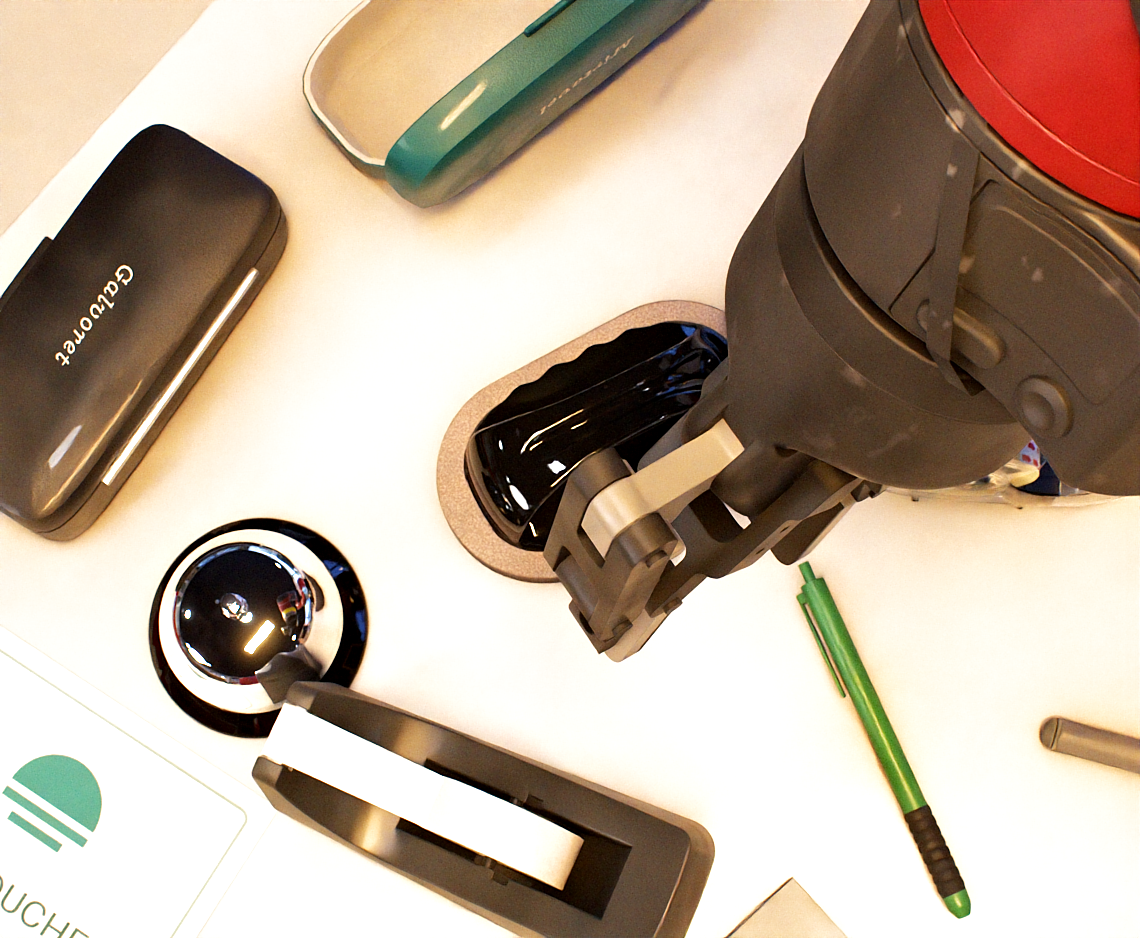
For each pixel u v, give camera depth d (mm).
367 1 789
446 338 783
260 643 715
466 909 730
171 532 769
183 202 754
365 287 789
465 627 755
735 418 415
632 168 796
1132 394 331
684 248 787
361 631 751
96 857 740
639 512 413
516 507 727
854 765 737
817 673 745
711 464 420
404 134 706
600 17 708
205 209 752
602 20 709
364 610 753
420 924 730
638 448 748
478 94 702
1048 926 720
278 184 801
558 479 722
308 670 728
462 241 792
